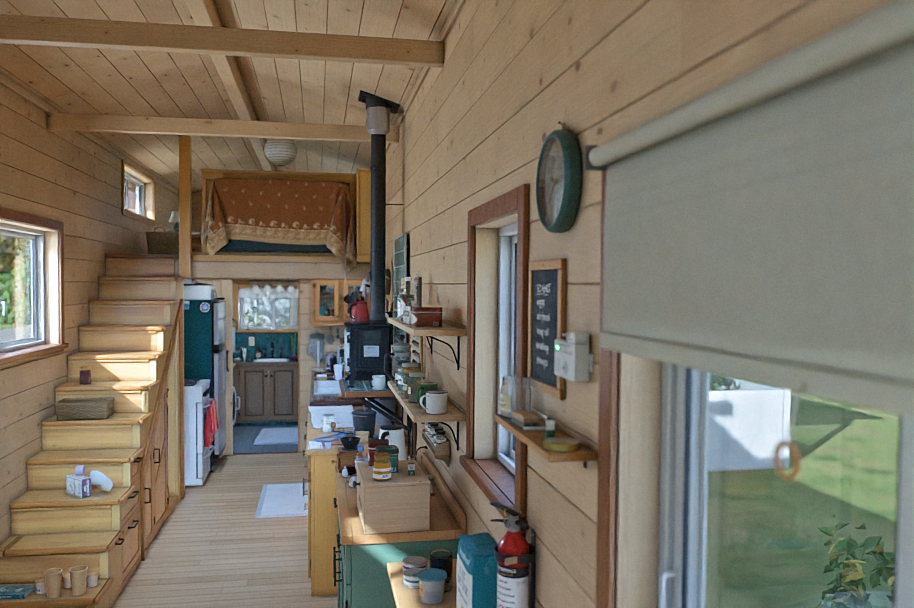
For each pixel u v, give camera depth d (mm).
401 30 3544
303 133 5139
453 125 3162
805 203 825
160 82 5070
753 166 927
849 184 756
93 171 5867
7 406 4232
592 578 1557
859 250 742
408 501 2829
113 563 4234
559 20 1774
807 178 822
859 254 742
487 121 2528
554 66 1812
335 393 6260
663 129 1106
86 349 5528
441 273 3464
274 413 9611
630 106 1371
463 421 2938
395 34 3620
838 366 772
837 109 777
